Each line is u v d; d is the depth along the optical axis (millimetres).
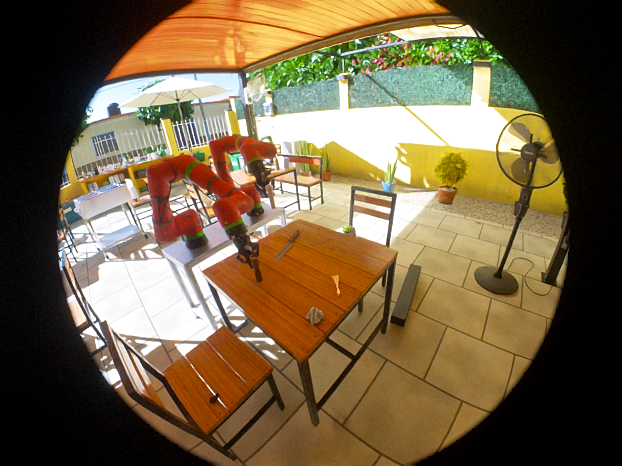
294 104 5430
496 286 1787
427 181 4069
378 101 4076
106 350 1506
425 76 3385
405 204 3571
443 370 1275
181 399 845
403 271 2153
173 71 2678
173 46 1834
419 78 3460
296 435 1049
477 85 2921
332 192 4375
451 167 3120
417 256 2342
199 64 2704
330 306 935
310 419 1120
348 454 945
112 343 635
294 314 912
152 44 1605
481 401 1052
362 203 3752
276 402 1137
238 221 1020
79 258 2863
